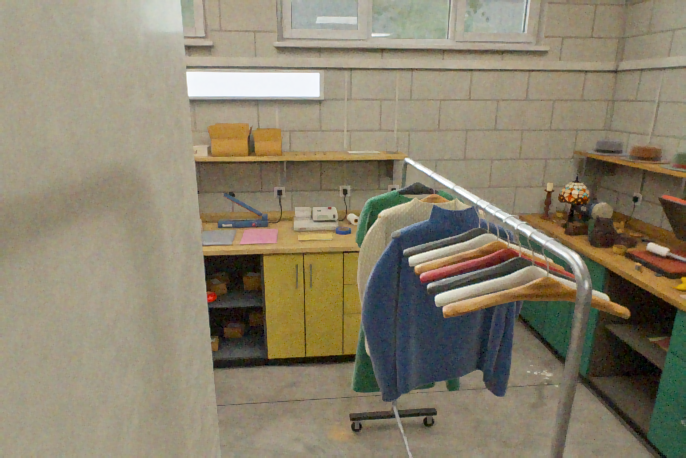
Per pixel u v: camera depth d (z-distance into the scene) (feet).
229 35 10.138
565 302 10.158
